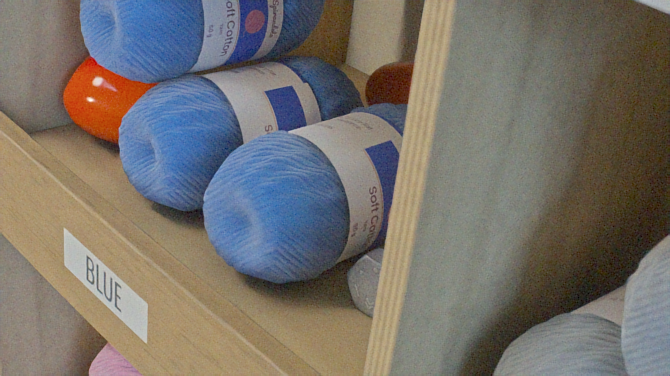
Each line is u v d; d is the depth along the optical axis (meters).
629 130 0.394
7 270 0.618
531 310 0.401
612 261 0.435
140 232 0.450
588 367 0.340
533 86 0.333
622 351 0.345
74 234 0.480
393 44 0.708
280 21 0.535
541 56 0.329
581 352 0.345
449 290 0.352
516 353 0.361
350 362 0.434
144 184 0.511
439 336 0.361
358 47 0.734
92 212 0.461
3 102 0.567
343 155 0.464
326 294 0.478
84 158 0.569
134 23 0.484
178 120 0.491
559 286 0.409
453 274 0.349
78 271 0.486
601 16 0.344
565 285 0.413
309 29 0.555
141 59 0.495
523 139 0.343
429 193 0.318
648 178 0.425
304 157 0.452
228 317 0.401
